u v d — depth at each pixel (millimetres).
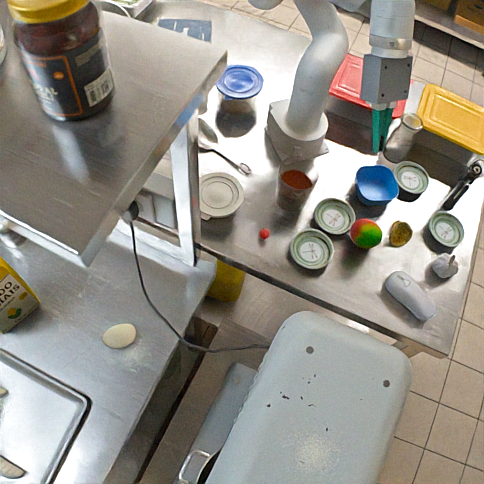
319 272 967
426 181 1073
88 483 774
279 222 1014
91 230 347
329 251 972
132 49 440
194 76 427
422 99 1100
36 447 793
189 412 1157
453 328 927
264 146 1105
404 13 676
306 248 980
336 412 582
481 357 1797
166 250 980
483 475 1573
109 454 802
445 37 2750
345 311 936
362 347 626
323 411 582
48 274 954
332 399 590
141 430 1416
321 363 611
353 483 541
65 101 363
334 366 610
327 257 967
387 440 577
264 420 575
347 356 618
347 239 1006
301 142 1034
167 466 1090
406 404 1697
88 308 928
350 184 1073
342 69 1128
